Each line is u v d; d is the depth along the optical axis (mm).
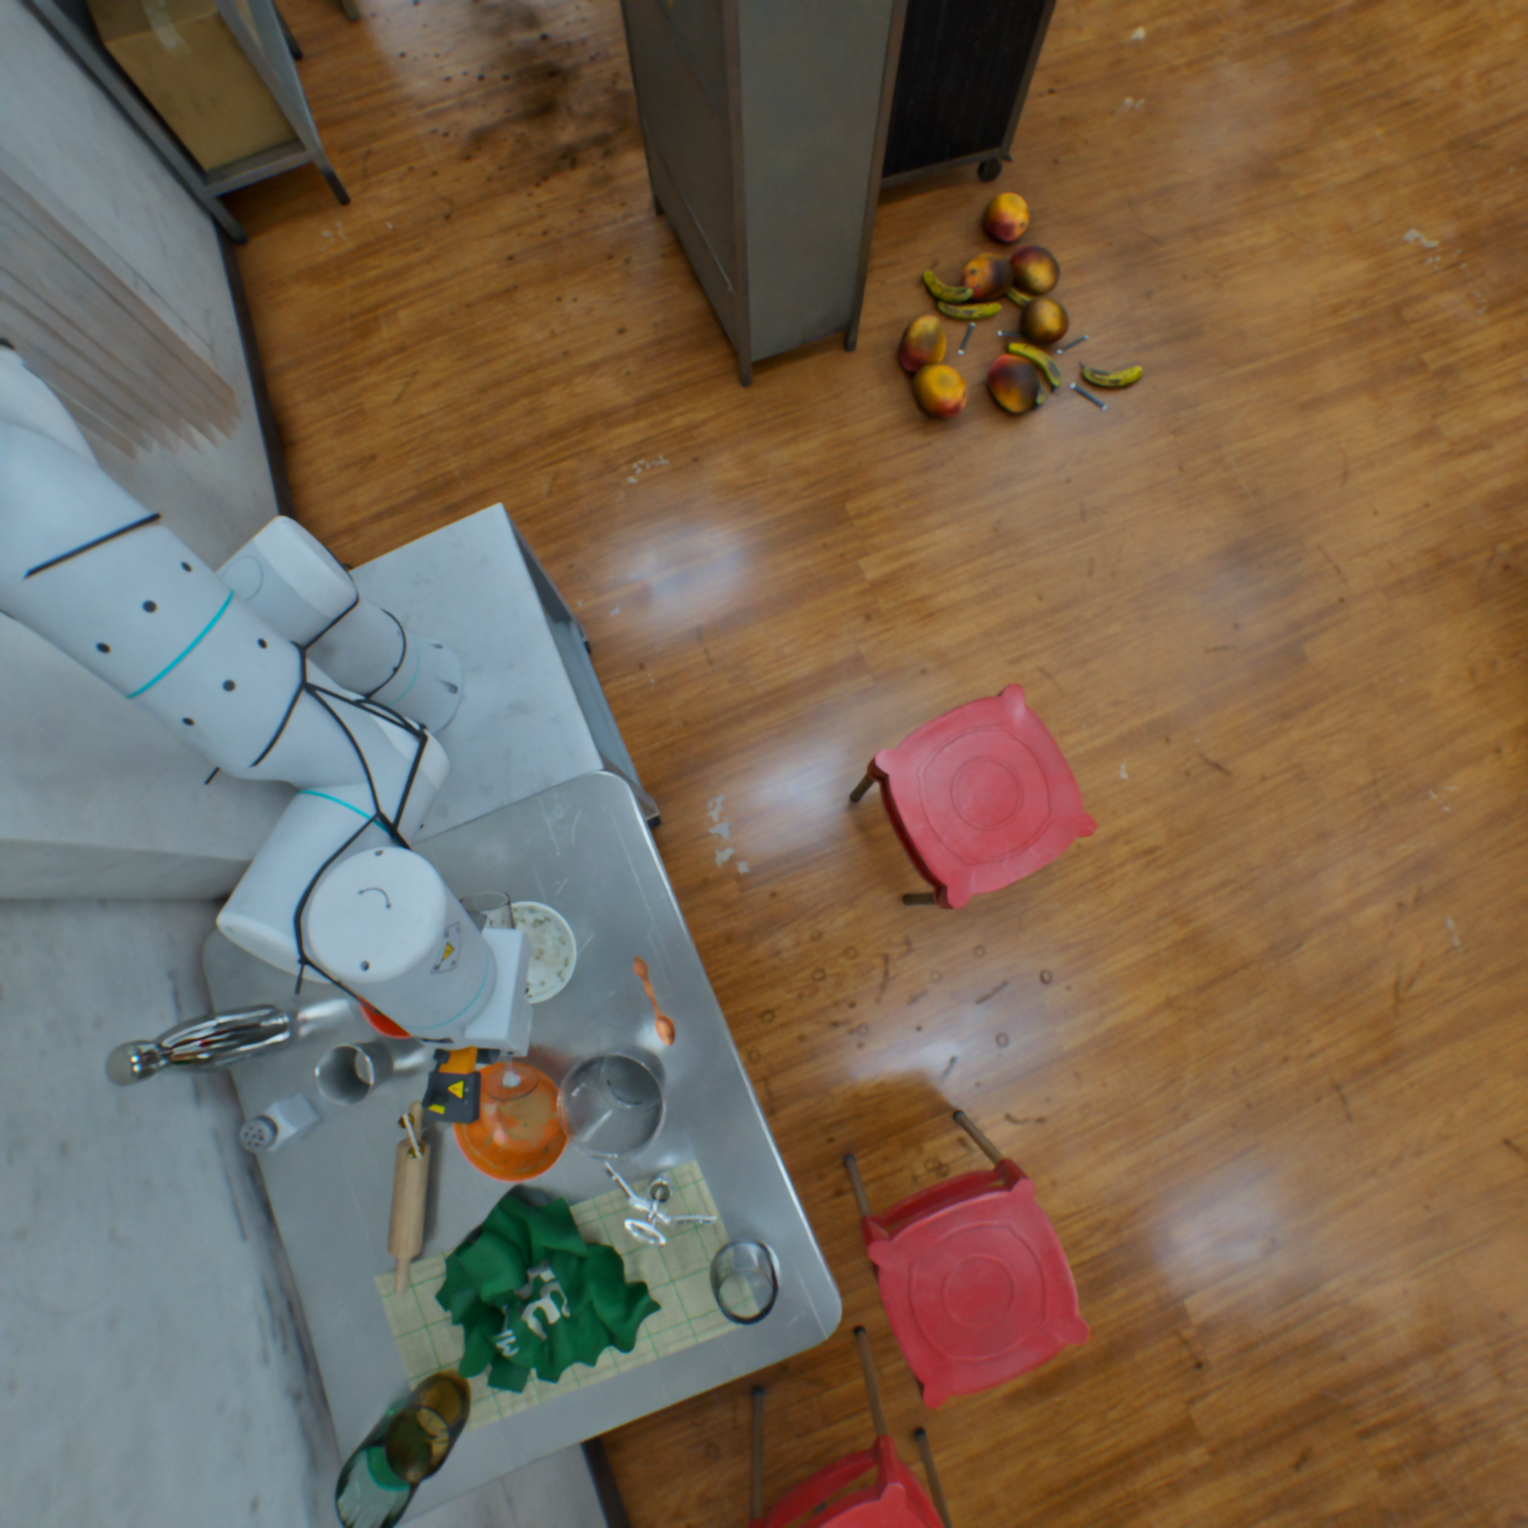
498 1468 847
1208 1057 1633
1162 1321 1518
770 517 1903
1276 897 1704
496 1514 1103
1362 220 2107
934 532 1893
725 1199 914
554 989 924
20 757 681
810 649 1834
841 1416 1488
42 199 1310
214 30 1702
